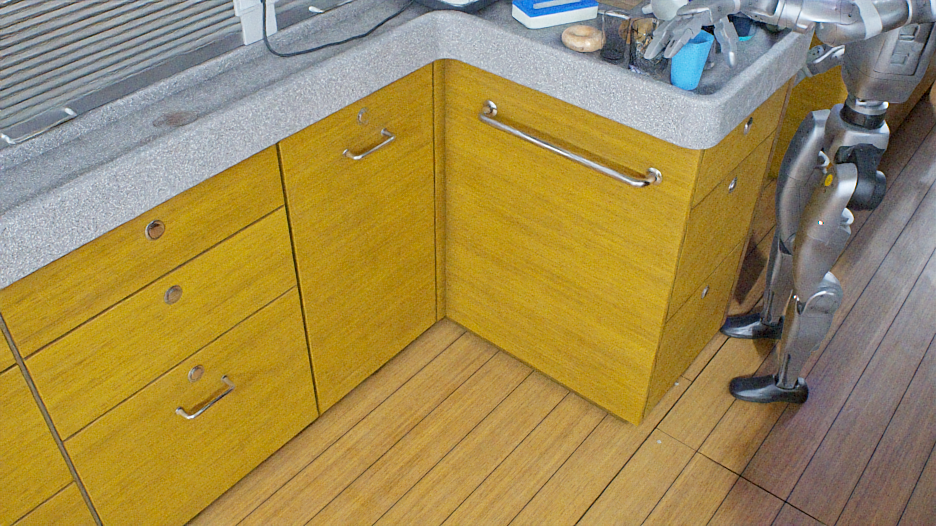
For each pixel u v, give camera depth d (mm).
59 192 1194
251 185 1505
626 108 1536
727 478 1969
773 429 2086
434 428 2074
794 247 1883
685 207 1581
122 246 1333
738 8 1420
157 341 1482
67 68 1315
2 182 1264
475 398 2151
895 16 1416
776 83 1650
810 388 2194
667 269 1688
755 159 1820
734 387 2167
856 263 2603
